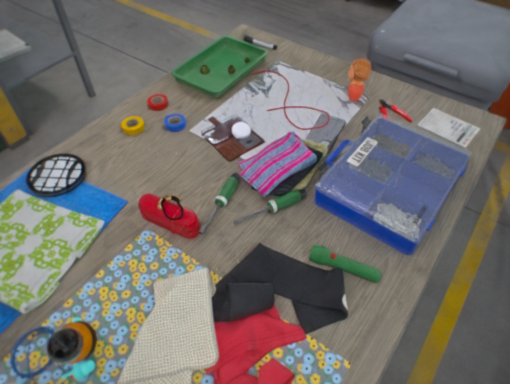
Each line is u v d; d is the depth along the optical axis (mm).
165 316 788
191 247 927
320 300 830
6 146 2281
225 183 1016
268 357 766
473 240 1910
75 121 2449
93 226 945
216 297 833
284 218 984
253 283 840
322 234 954
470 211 2024
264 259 900
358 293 856
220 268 893
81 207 994
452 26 1437
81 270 886
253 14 3363
